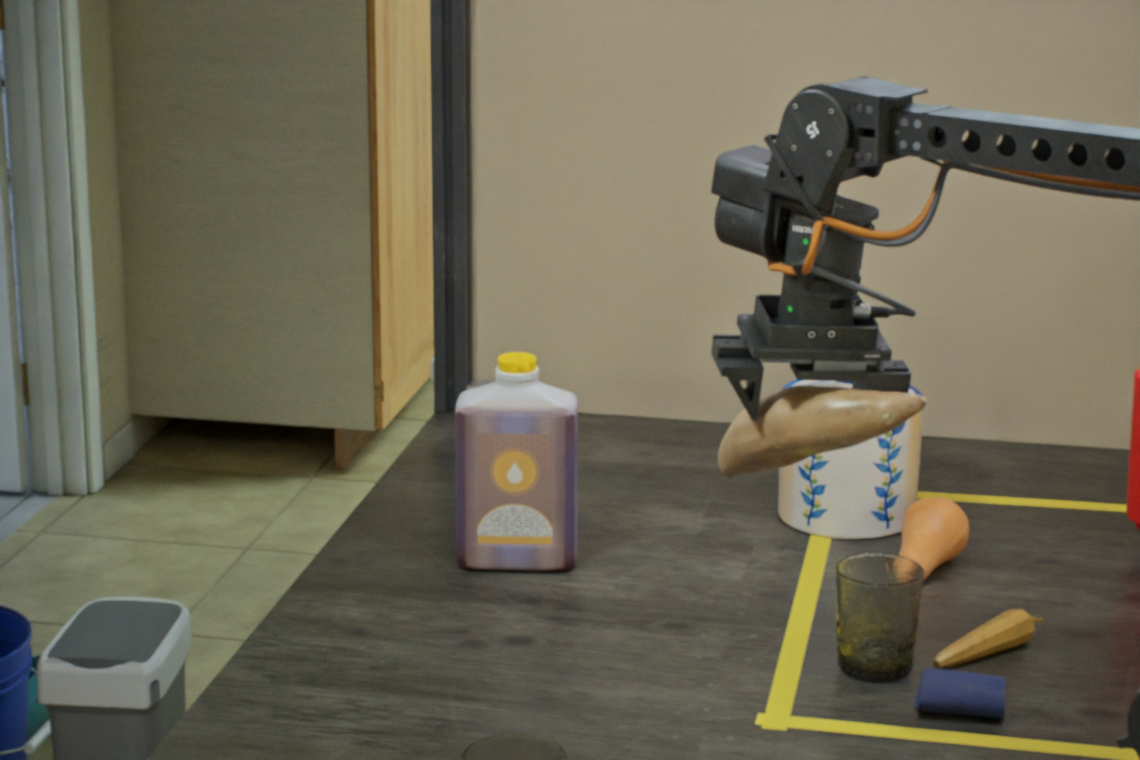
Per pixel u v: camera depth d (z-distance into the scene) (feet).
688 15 8.921
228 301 17.330
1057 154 5.235
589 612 7.495
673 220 9.163
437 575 7.787
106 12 16.804
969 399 9.138
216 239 17.207
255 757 6.497
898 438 8.049
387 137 17.052
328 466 17.629
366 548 8.018
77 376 16.733
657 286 9.252
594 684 6.971
